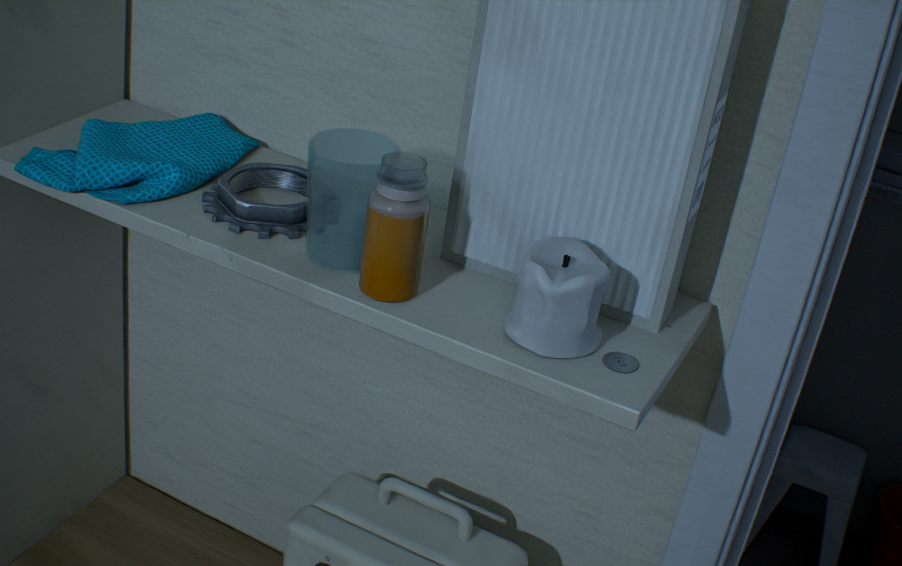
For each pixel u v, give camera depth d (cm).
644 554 115.8
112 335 136.3
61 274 123.9
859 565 288.2
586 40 87.1
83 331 130.8
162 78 121.6
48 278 122.1
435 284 96.8
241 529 143.8
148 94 123.3
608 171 90.4
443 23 103.6
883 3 84.2
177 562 136.0
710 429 105.0
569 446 115.0
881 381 280.3
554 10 87.3
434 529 112.8
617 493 114.5
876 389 281.7
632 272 92.9
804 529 298.9
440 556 109.7
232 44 115.5
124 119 118.7
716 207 98.2
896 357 276.1
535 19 88.0
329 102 112.7
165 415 142.2
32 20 106.9
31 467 129.7
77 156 103.7
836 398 287.8
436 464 124.1
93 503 142.8
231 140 113.5
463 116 94.4
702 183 90.8
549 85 89.8
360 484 117.3
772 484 277.6
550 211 94.3
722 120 95.0
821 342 284.1
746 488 107.3
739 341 100.3
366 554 108.4
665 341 93.7
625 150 89.1
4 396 121.4
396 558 108.4
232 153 111.6
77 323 129.3
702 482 107.6
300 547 111.0
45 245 119.9
